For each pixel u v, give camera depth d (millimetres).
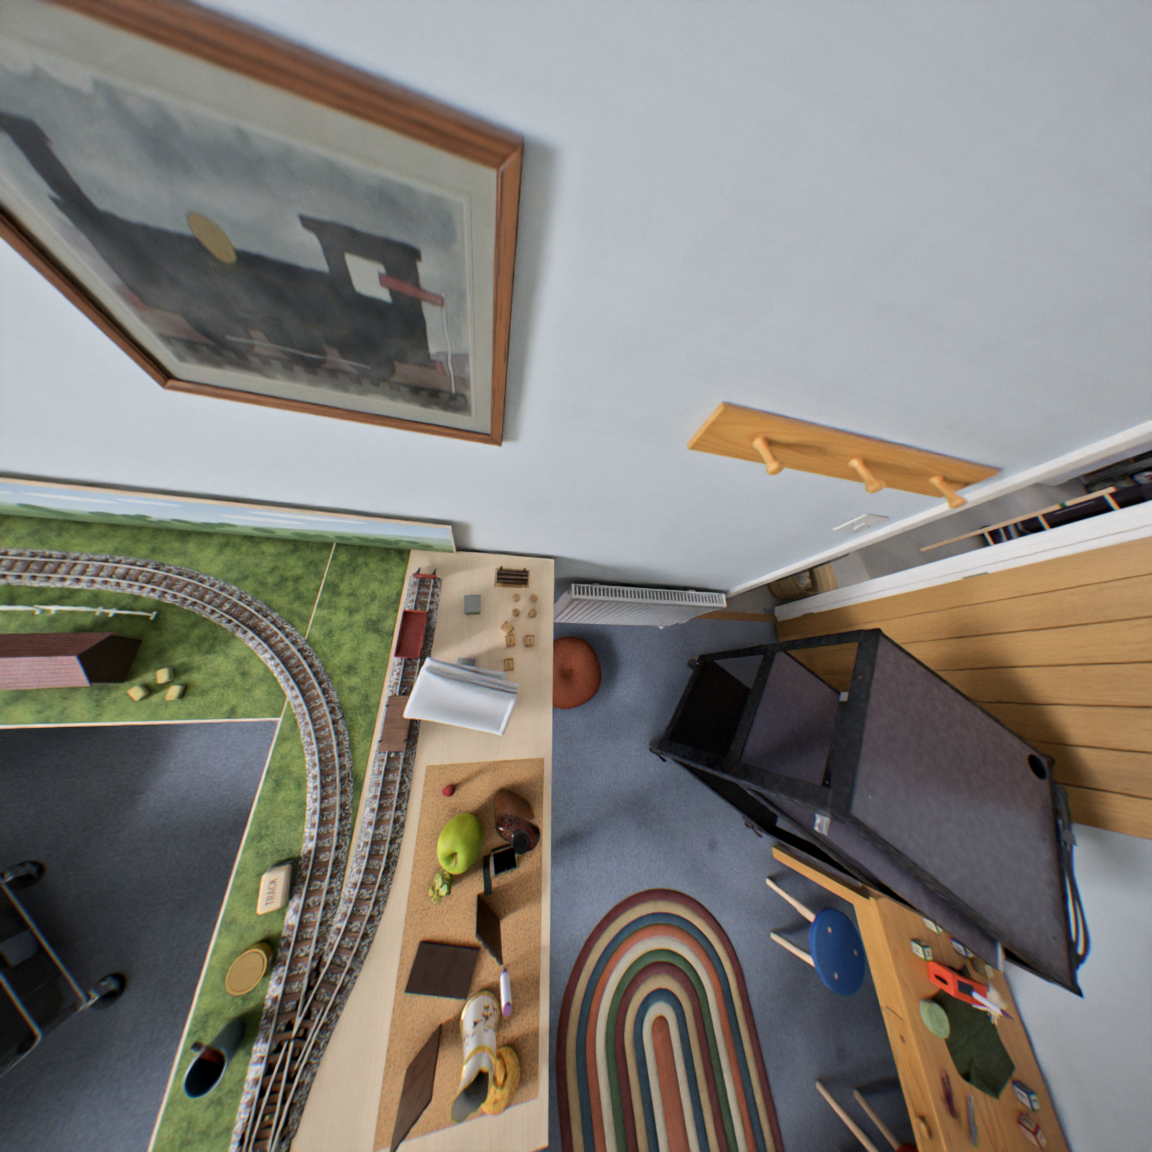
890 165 265
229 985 537
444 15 203
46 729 1158
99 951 1010
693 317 373
